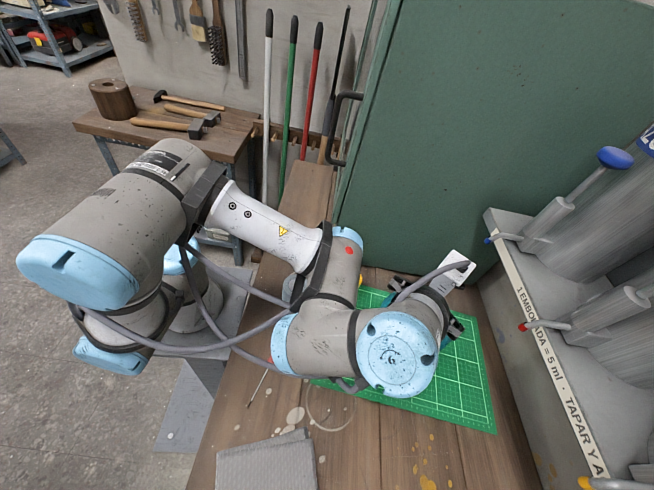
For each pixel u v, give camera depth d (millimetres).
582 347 316
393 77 360
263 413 446
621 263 354
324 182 892
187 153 274
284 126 1110
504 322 610
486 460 462
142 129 1027
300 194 829
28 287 1325
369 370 211
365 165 464
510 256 402
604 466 240
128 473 974
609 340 292
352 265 322
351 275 313
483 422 497
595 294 379
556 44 318
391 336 205
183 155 269
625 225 316
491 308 659
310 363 253
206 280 522
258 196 1674
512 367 565
